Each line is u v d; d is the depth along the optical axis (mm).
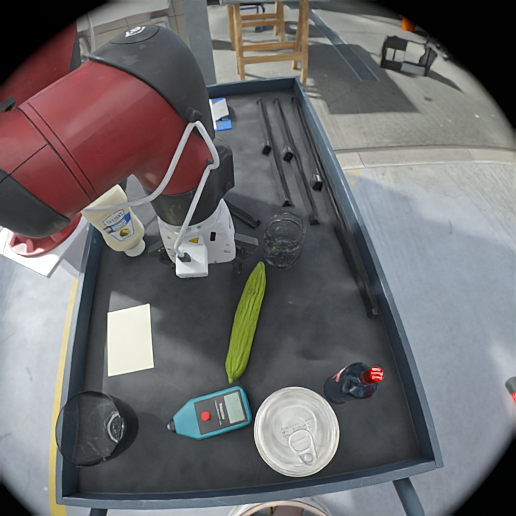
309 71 2432
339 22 3131
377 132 1949
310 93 2237
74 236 601
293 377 400
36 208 159
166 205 275
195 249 325
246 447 362
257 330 436
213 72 1110
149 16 923
